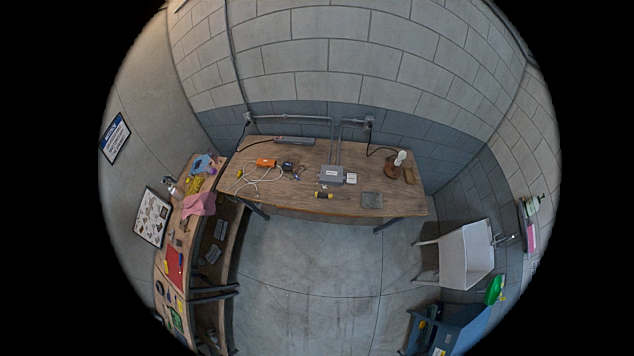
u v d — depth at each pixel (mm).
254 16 322
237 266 1033
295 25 412
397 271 1092
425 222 1449
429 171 1251
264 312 720
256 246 1239
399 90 663
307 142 963
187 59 388
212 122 969
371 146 1011
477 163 876
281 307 808
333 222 1291
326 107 840
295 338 527
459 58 348
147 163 351
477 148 830
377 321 692
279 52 541
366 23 382
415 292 869
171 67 335
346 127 958
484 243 492
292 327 640
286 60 585
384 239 1357
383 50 490
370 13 329
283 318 711
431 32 308
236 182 766
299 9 331
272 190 755
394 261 1176
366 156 944
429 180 1393
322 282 1054
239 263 1064
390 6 266
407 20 306
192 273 586
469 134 748
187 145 840
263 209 1330
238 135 1109
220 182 758
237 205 1264
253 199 713
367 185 799
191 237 486
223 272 767
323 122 943
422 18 261
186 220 538
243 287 878
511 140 374
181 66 408
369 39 455
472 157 944
